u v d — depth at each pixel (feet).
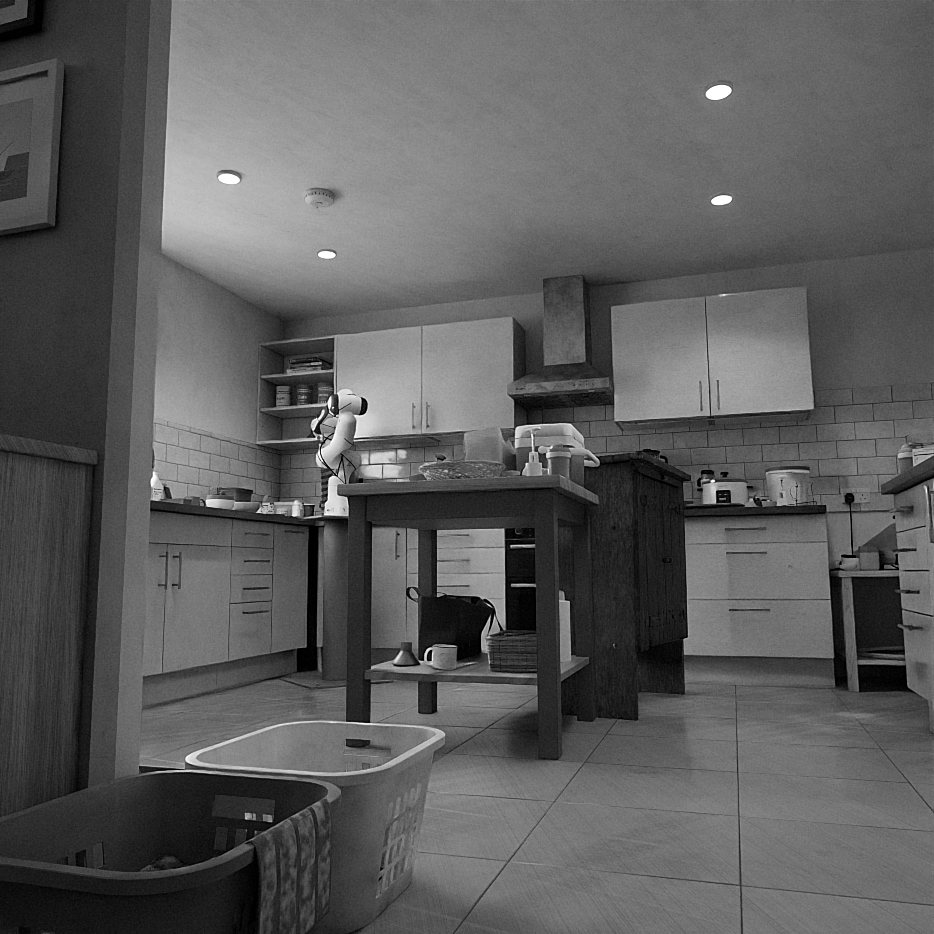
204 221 13.801
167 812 4.256
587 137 11.218
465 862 5.446
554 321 16.416
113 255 4.729
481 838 5.934
